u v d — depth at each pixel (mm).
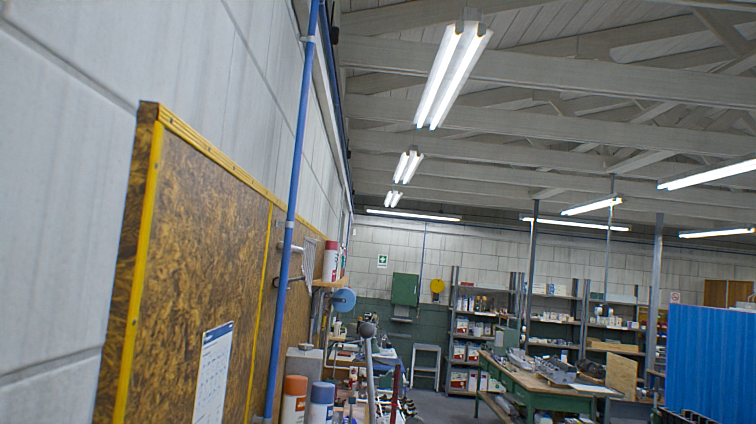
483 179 6996
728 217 8240
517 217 9768
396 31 3487
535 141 7085
